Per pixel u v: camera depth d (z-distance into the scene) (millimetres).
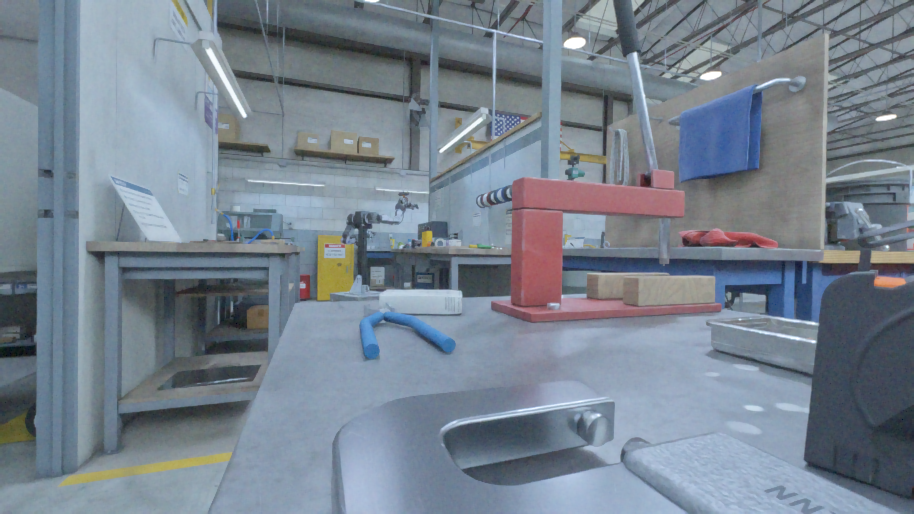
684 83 8385
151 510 1293
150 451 1666
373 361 279
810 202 1136
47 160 1461
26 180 1830
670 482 93
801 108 1159
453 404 143
